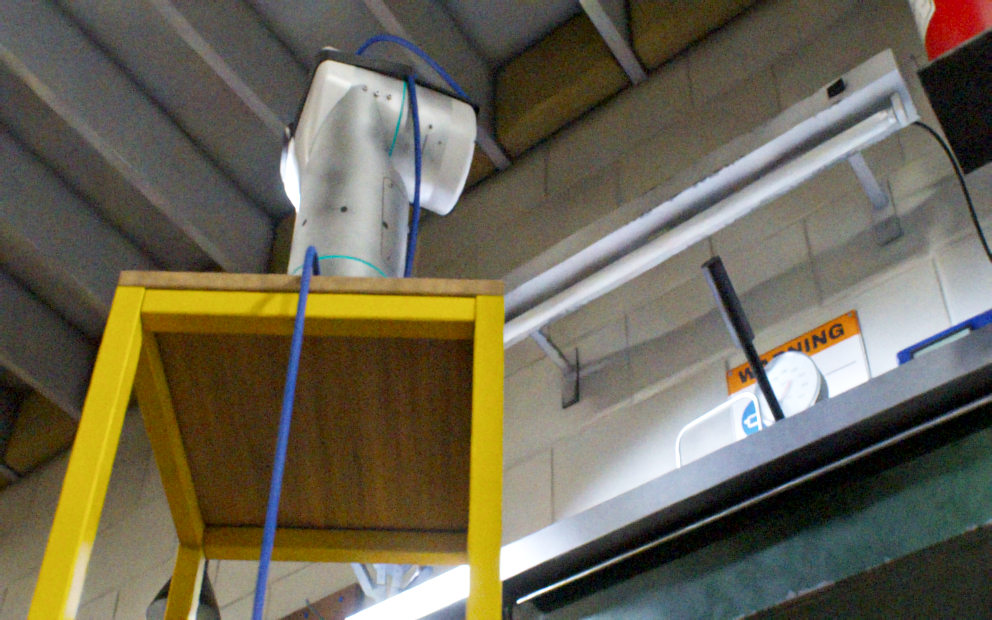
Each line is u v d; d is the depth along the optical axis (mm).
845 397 1175
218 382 1077
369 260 1176
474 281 1005
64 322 3684
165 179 3064
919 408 1137
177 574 1187
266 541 804
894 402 1137
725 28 2677
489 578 837
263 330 994
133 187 3336
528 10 2935
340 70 1320
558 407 2411
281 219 3406
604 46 2782
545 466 2351
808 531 1162
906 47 2290
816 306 2115
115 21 2976
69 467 887
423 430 1117
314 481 1173
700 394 2185
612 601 1273
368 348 1043
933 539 1076
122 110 3013
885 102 1913
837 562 1126
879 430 1160
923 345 1212
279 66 2951
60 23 2927
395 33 2697
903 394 1135
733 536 1215
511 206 2864
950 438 1115
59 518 861
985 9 991
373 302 991
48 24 2890
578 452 2312
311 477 1169
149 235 3456
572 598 1310
